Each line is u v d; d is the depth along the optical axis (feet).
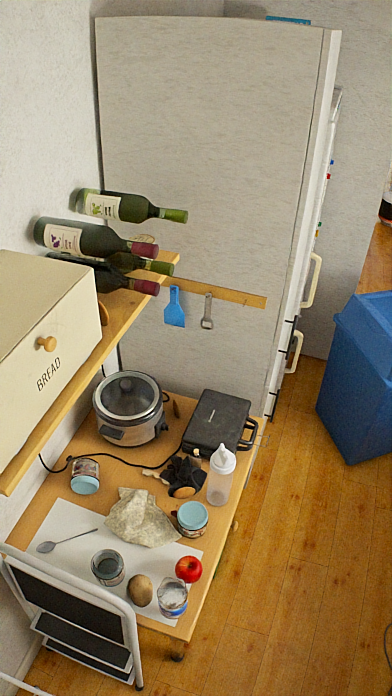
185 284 4.346
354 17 5.224
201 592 3.524
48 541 3.779
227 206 3.705
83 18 2.929
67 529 3.914
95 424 4.915
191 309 4.576
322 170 4.984
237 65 2.919
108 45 3.092
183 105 3.251
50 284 2.531
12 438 2.241
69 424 4.636
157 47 3.000
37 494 4.185
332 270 8.026
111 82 3.295
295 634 5.203
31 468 4.031
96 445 4.696
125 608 2.916
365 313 6.217
